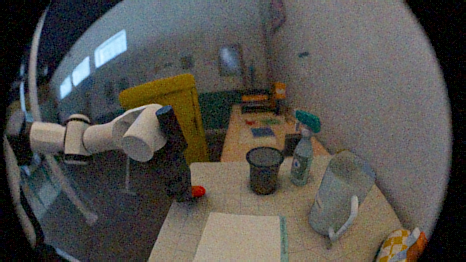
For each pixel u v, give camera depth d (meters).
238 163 0.561
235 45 2.264
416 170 0.115
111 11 1.675
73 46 1.946
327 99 0.704
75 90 2.795
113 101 2.950
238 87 2.652
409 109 0.147
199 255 0.239
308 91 0.958
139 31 2.120
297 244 0.235
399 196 0.174
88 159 0.241
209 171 0.531
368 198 0.267
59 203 0.988
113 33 2.052
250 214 0.340
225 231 0.299
